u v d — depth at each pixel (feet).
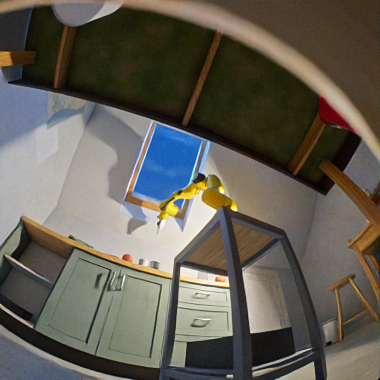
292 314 3.719
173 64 1.829
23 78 2.052
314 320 0.861
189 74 1.868
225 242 1.553
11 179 2.711
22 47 1.754
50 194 4.568
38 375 0.558
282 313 3.784
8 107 2.083
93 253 3.322
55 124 3.749
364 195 1.159
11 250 2.867
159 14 1.504
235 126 2.116
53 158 4.204
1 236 2.589
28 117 2.700
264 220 5.780
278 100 1.817
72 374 0.977
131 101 2.141
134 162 5.592
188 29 1.570
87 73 1.985
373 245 2.066
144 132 5.743
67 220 4.903
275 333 0.938
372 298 1.591
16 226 3.127
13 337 1.241
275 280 5.031
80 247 3.318
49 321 1.882
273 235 1.945
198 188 4.439
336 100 0.175
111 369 1.644
